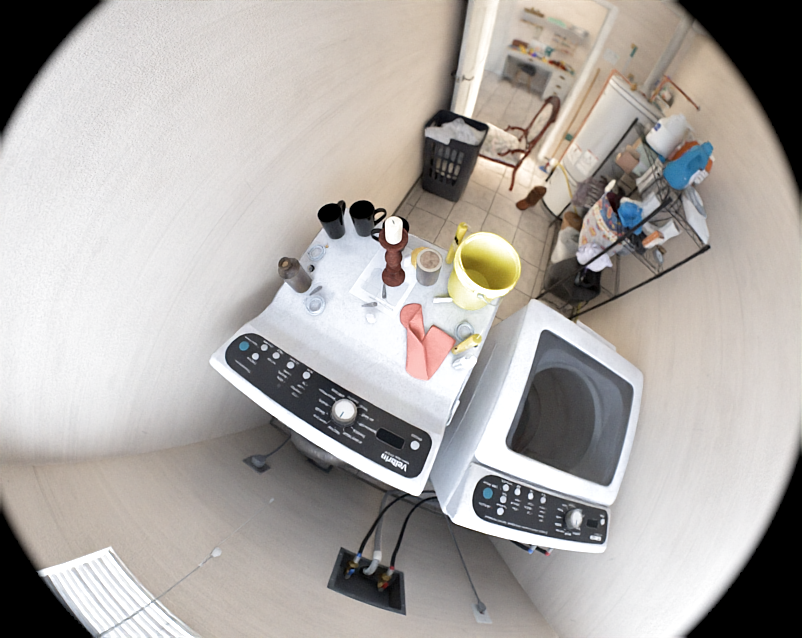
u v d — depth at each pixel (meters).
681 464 0.367
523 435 1.252
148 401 0.510
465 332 0.742
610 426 0.675
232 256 0.665
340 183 1.011
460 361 0.611
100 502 0.217
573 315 1.555
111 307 0.330
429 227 1.946
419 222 1.959
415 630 0.361
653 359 0.741
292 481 1.005
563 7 0.990
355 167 1.042
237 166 0.504
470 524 0.472
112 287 0.319
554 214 1.915
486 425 0.632
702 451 0.300
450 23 0.777
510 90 2.702
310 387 0.608
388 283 0.774
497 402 0.649
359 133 0.901
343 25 0.408
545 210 1.971
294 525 0.700
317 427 0.543
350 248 0.819
